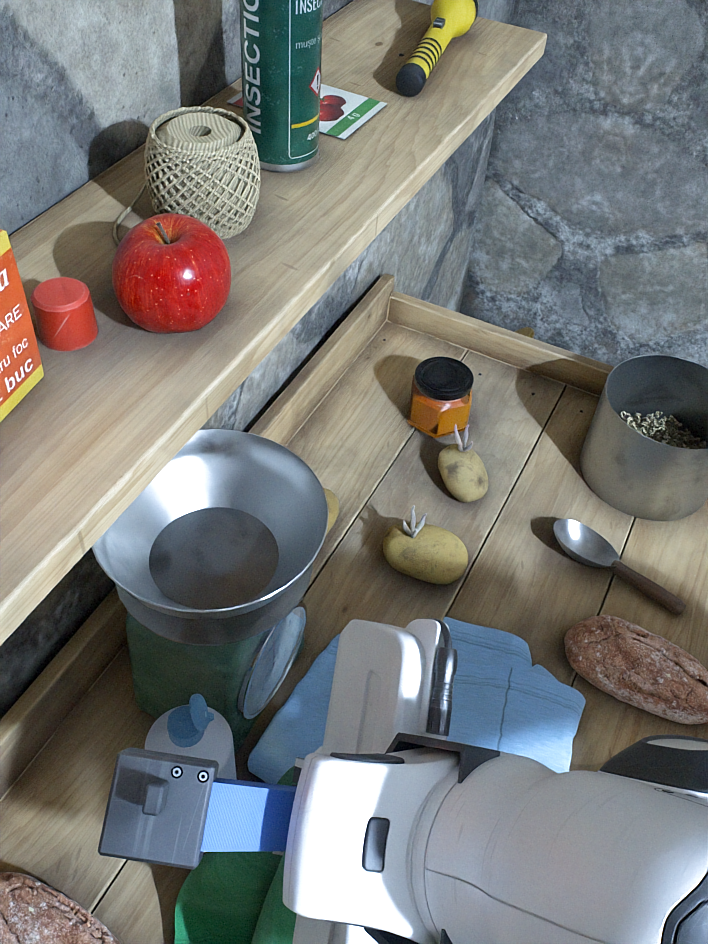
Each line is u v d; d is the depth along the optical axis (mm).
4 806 813
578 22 1399
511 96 1523
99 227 606
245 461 792
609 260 1639
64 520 433
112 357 516
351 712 490
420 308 1286
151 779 375
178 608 707
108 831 369
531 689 892
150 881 776
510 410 1212
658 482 1042
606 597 1010
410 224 1353
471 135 1476
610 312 1708
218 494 797
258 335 538
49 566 420
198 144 560
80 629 863
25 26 549
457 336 1288
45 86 582
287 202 641
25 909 713
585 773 350
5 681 803
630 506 1084
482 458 1148
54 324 504
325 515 725
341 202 645
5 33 538
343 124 722
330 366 1183
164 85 692
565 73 1458
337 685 509
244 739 859
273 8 582
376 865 370
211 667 760
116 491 450
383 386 1231
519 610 991
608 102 1455
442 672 451
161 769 376
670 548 1063
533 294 1762
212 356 522
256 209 632
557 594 1008
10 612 404
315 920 469
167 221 515
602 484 1096
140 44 648
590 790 330
